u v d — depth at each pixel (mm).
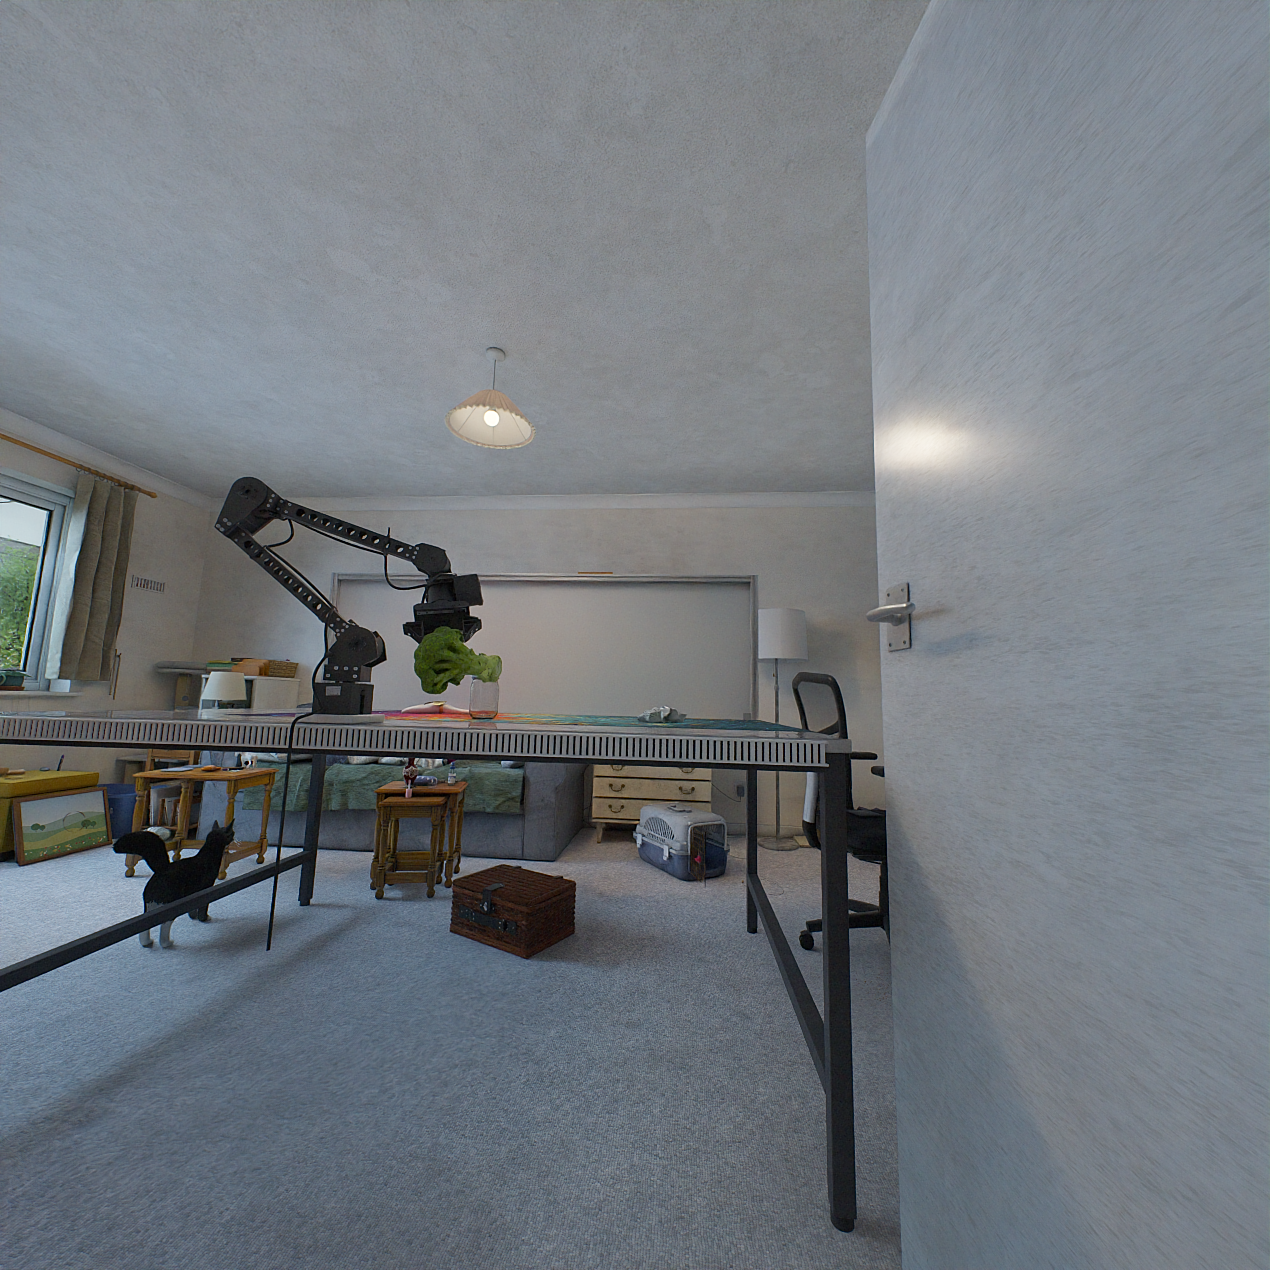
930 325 842
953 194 799
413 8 1231
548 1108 1188
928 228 858
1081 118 588
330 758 3237
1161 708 482
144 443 3425
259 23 1268
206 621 4314
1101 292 555
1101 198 560
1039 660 614
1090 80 579
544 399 2796
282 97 1421
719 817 2851
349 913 2218
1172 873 469
